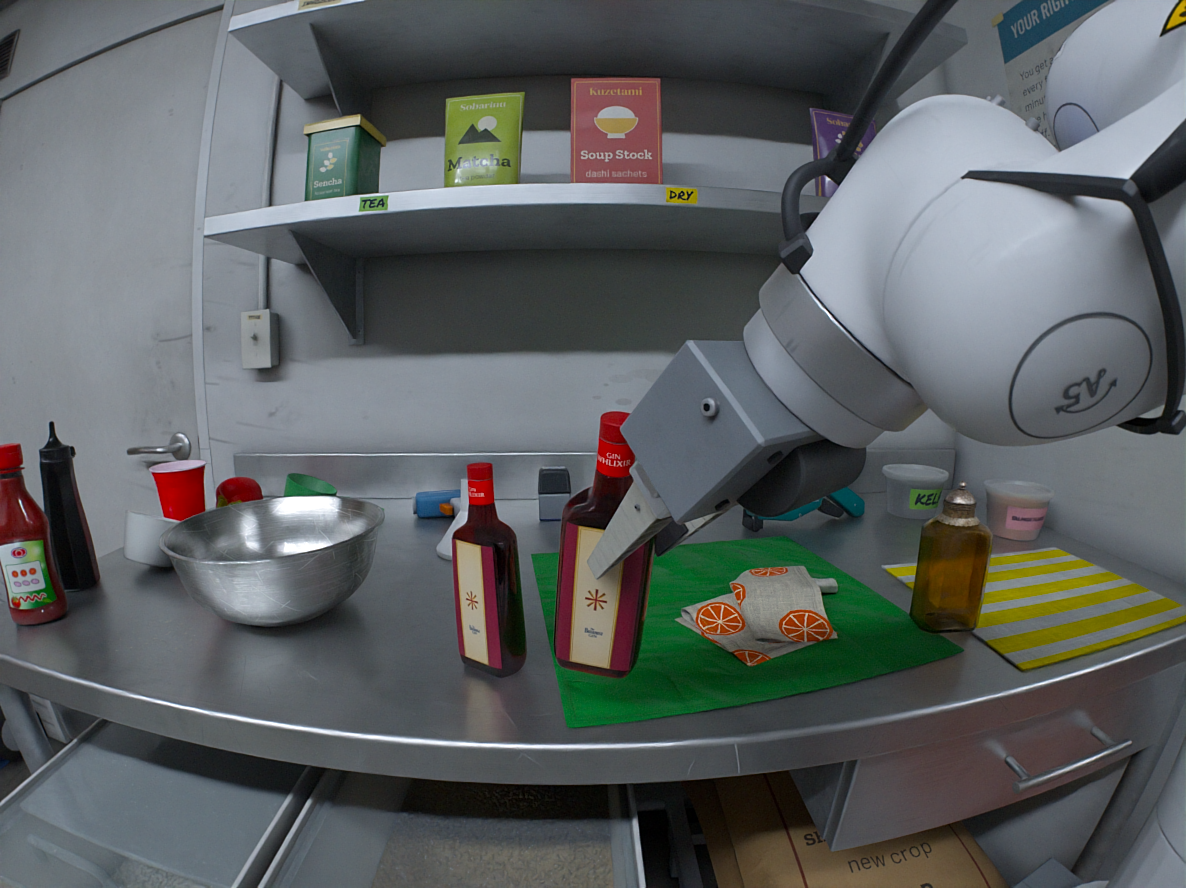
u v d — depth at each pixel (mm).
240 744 331
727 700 382
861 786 377
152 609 473
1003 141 106
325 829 451
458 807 681
